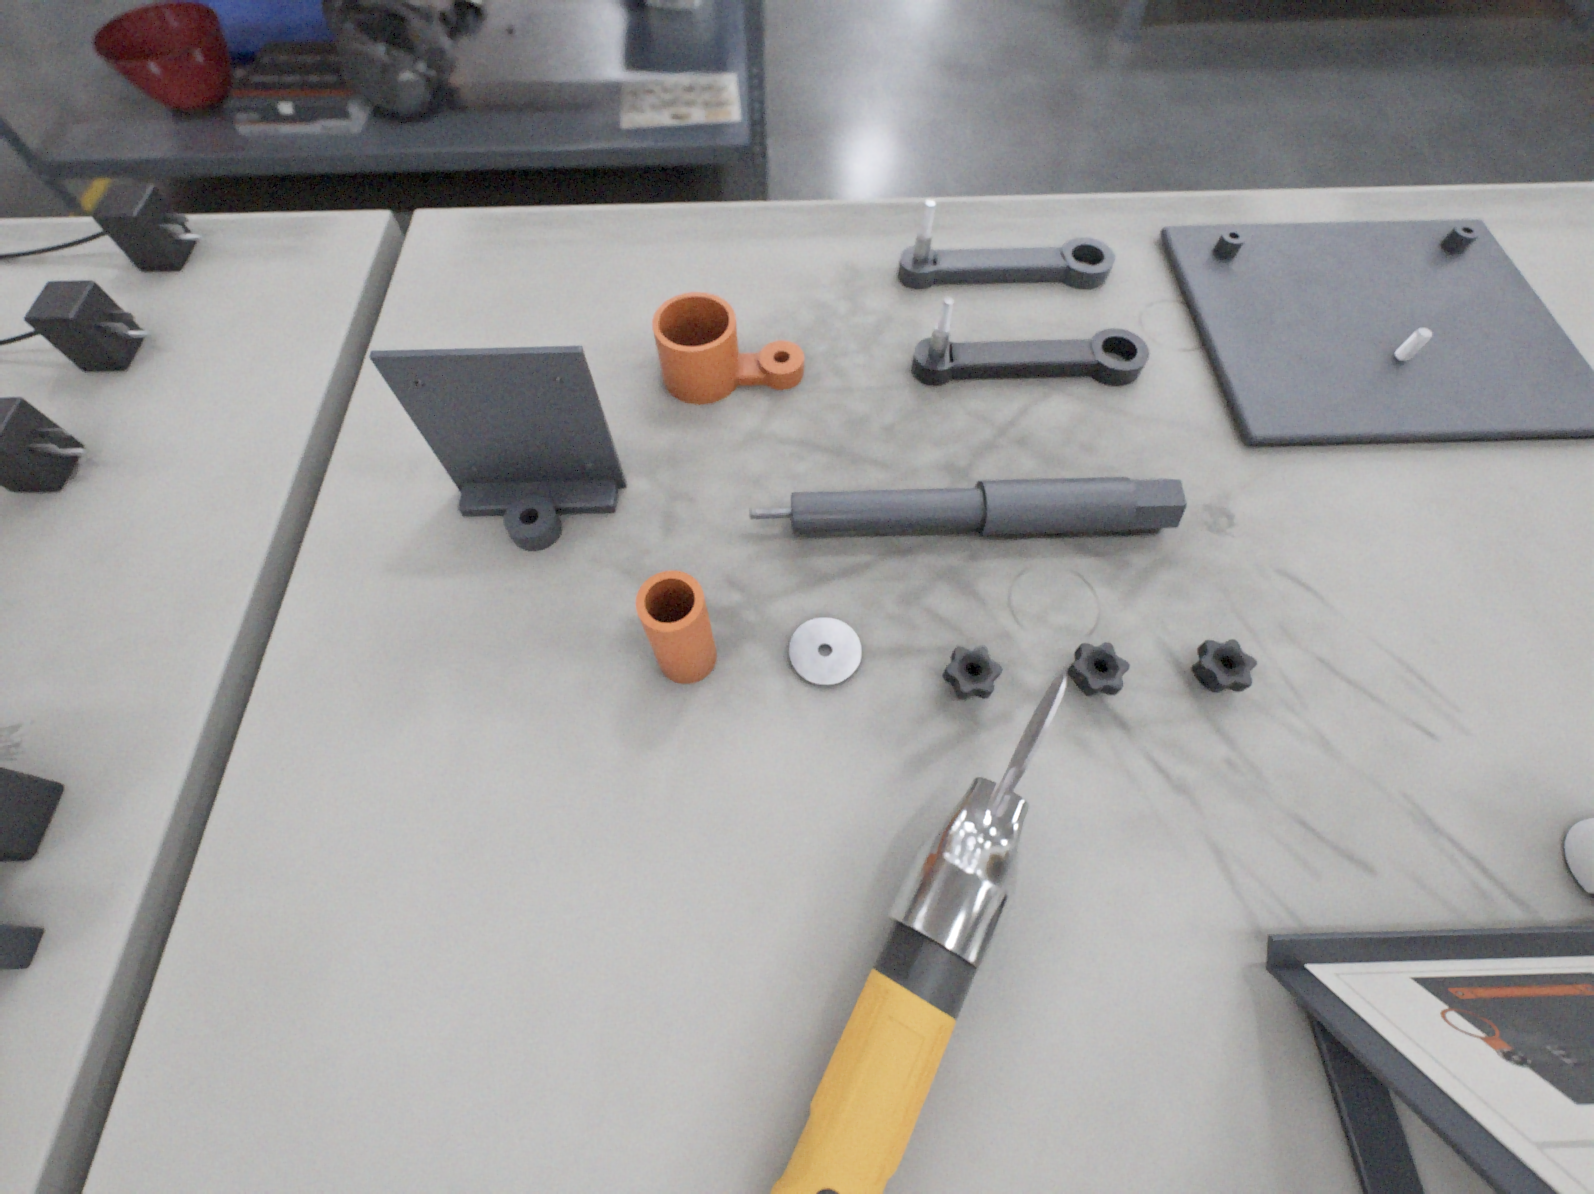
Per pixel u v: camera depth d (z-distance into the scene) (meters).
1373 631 0.432
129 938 0.361
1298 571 0.451
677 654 0.381
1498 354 0.520
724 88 1.897
